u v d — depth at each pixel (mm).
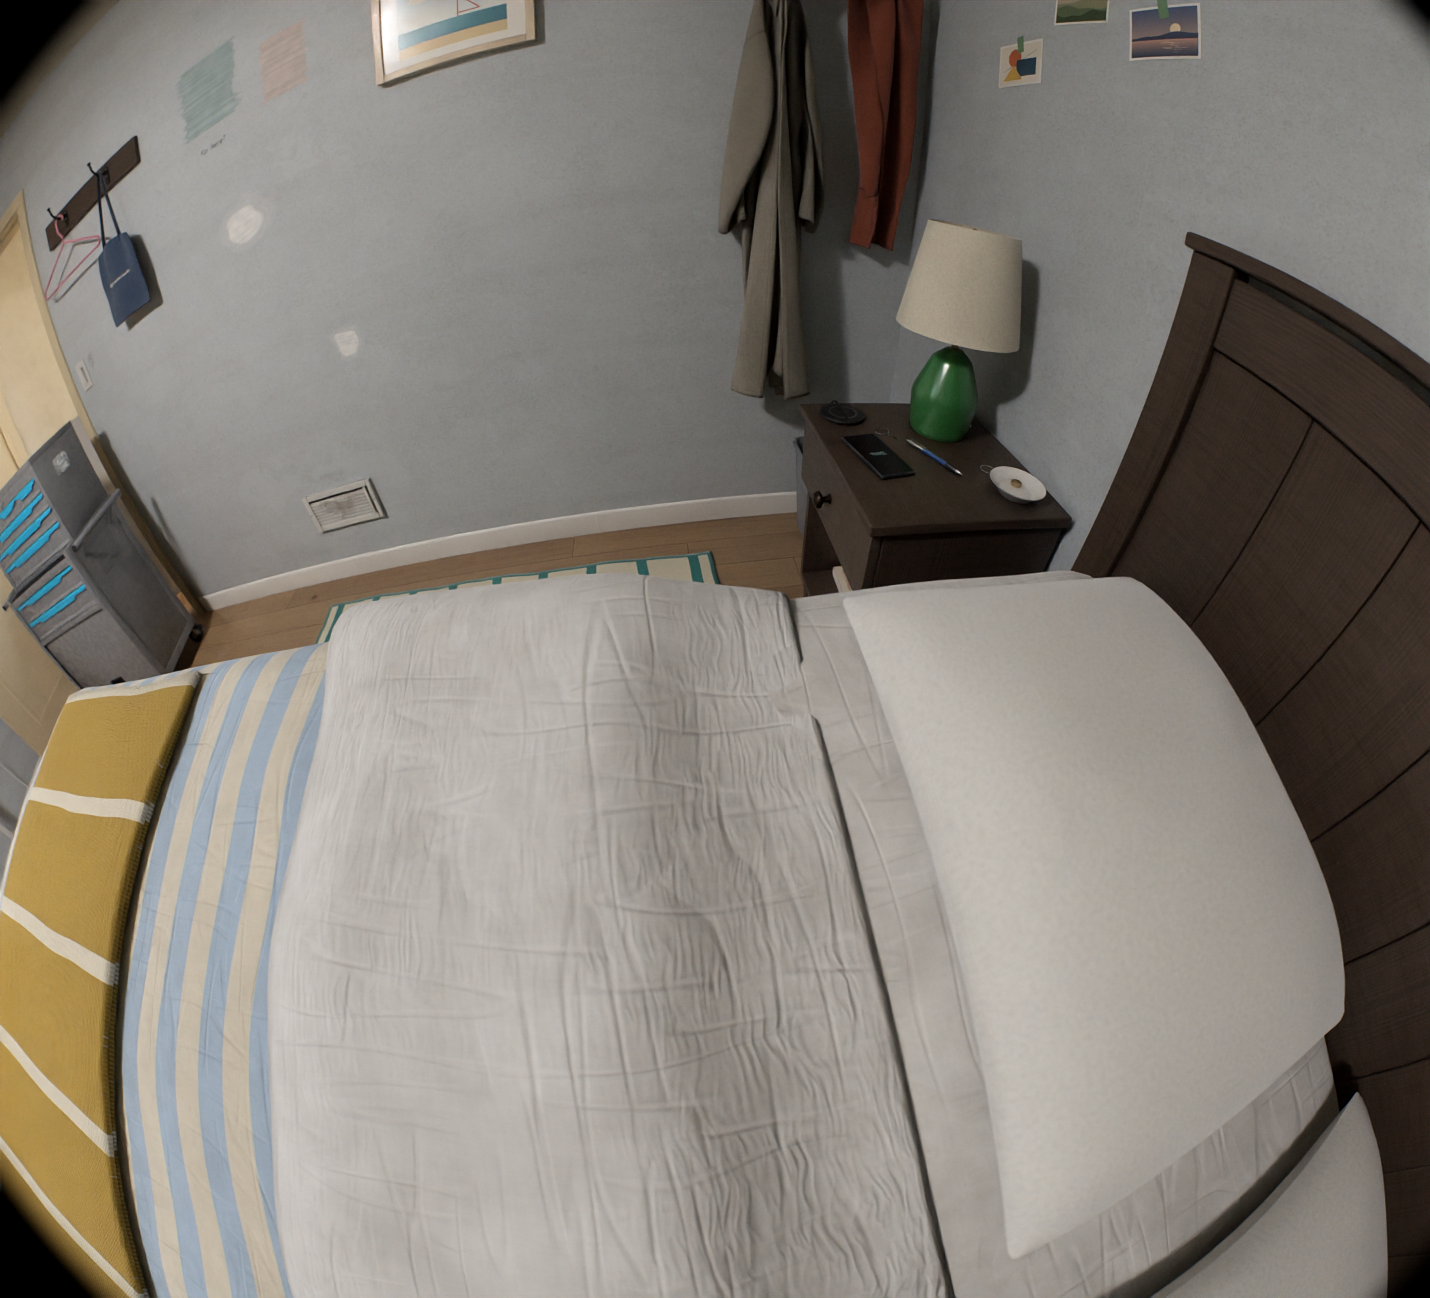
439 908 336
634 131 833
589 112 772
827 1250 202
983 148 716
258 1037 247
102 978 187
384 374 1140
